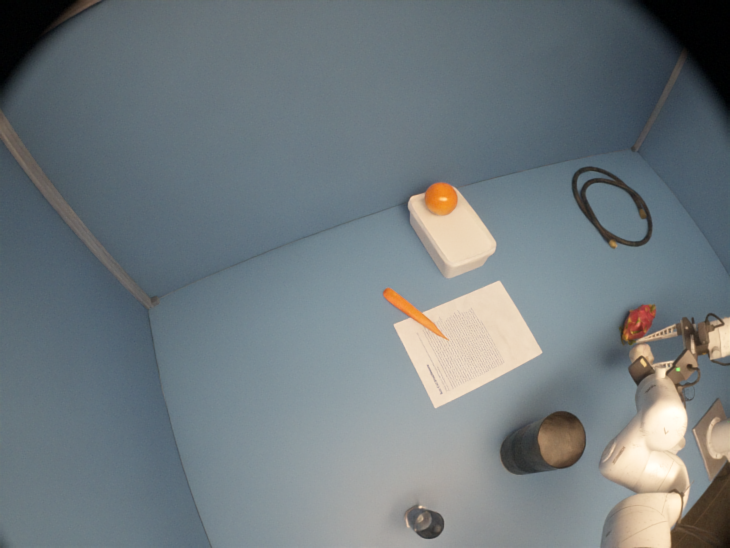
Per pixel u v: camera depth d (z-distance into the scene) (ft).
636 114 3.190
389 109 2.319
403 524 2.286
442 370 2.714
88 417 1.527
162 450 2.240
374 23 1.666
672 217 3.378
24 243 1.314
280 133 2.170
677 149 3.167
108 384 1.869
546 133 3.102
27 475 0.910
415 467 2.444
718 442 2.144
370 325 2.868
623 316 2.855
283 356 2.782
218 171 2.217
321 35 1.641
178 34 1.293
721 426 2.159
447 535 2.241
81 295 1.851
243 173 2.328
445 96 2.360
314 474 2.437
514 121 2.821
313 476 2.432
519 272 3.038
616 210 3.367
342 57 1.824
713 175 2.775
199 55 1.460
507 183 3.464
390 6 1.581
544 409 2.567
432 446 2.498
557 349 2.753
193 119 1.796
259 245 3.046
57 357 1.422
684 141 2.992
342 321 2.885
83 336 1.749
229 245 2.882
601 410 2.534
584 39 2.055
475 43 1.971
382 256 3.112
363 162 2.699
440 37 1.871
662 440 1.181
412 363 2.742
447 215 3.000
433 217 2.991
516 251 3.125
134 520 1.512
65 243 1.771
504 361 2.728
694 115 2.631
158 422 2.370
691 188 3.220
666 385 1.336
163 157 1.915
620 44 2.128
